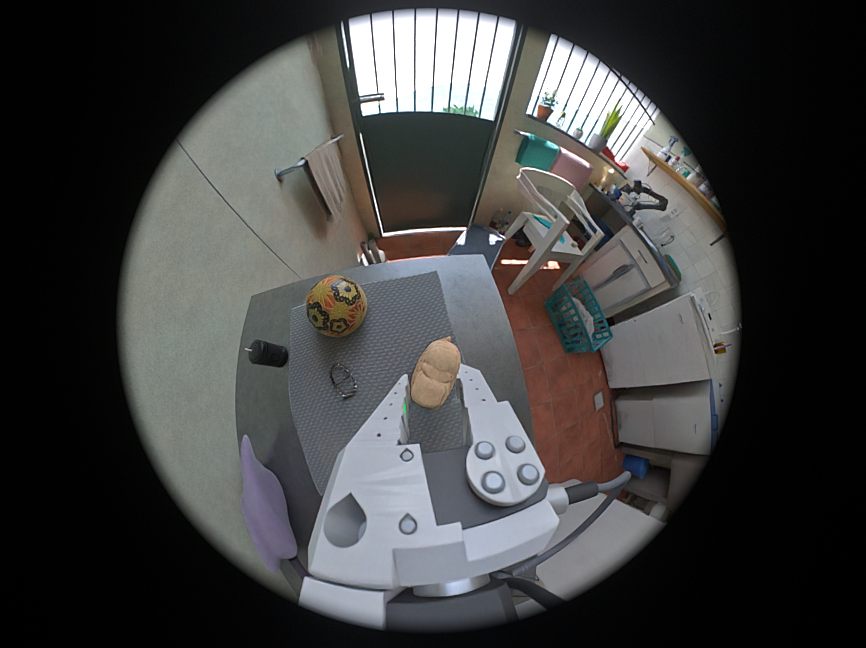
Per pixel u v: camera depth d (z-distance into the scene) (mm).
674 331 338
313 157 280
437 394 68
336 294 155
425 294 223
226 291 154
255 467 81
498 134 568
